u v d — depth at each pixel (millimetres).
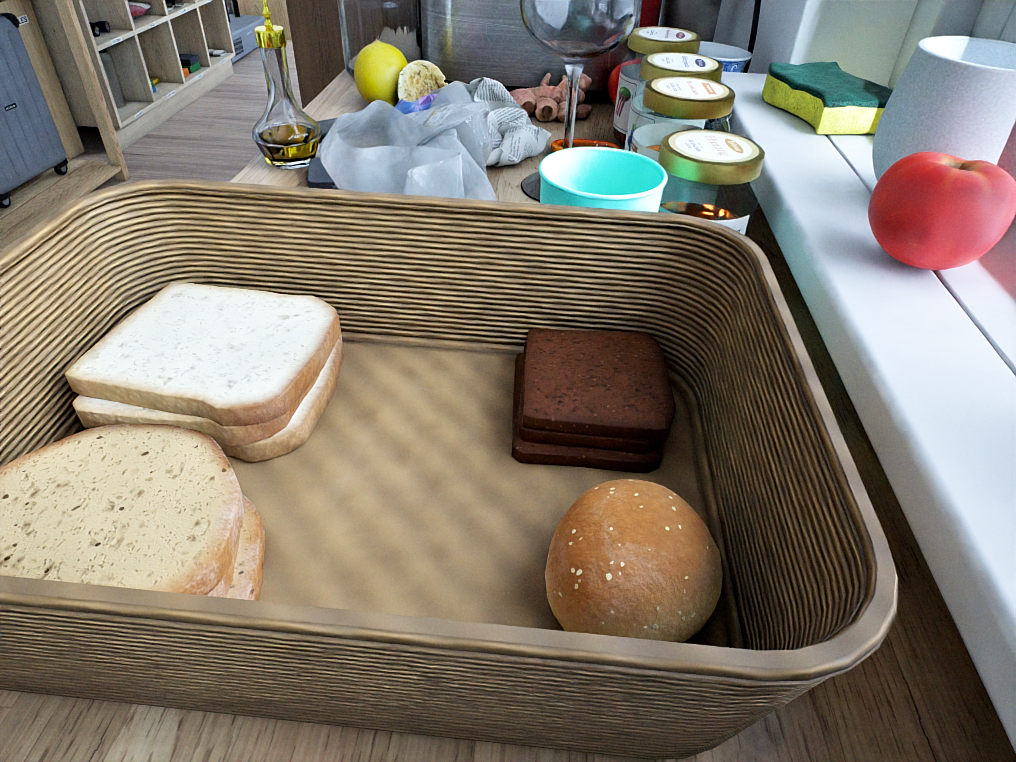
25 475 274
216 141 2963
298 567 288
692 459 346
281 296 384
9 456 308
